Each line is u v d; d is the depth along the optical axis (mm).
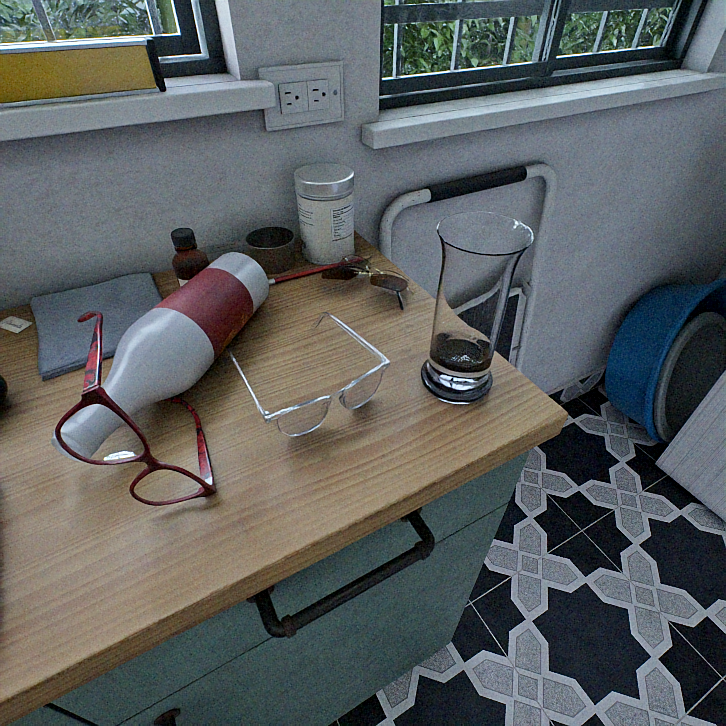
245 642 448
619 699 1001
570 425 1589
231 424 433
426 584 634
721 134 1131
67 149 510
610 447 1517
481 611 1136
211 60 574
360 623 593
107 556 337
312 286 615
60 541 346
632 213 1149
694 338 1559
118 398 382
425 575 606
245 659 474
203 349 439
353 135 665
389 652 770
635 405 1407
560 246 1083
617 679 1029
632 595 1165
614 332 1531
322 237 627
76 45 446
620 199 1087
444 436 422
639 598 1159
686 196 1228
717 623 1116
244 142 597
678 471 1386
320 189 580
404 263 868
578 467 1458
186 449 410
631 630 1104
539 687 1018
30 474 390
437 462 400
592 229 1105
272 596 415
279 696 613
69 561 334
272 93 542
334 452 407
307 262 663
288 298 593
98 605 312
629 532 1293
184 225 624
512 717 977
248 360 501
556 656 1063
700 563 1227
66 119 463
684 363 1626
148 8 564
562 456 1490
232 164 606
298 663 568
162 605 312
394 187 753
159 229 611
